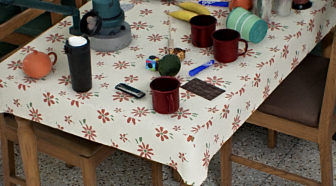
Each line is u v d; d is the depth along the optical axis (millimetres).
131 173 3798
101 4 3000
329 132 3248
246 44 2958
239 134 3998
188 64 2975
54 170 3835
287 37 3096
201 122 2700
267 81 2987
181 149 2678
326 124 3223
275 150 3891
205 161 2704
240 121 2880
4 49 4322
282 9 3205
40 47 3104
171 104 2687
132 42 3108
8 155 3425
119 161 3869
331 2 3313
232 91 2832
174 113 2745
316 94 3352
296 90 3379
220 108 2757
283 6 3197
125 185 3734
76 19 2991
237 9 3075
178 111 2753
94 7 3024
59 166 3856
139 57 3024
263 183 3710
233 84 2865
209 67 2955
